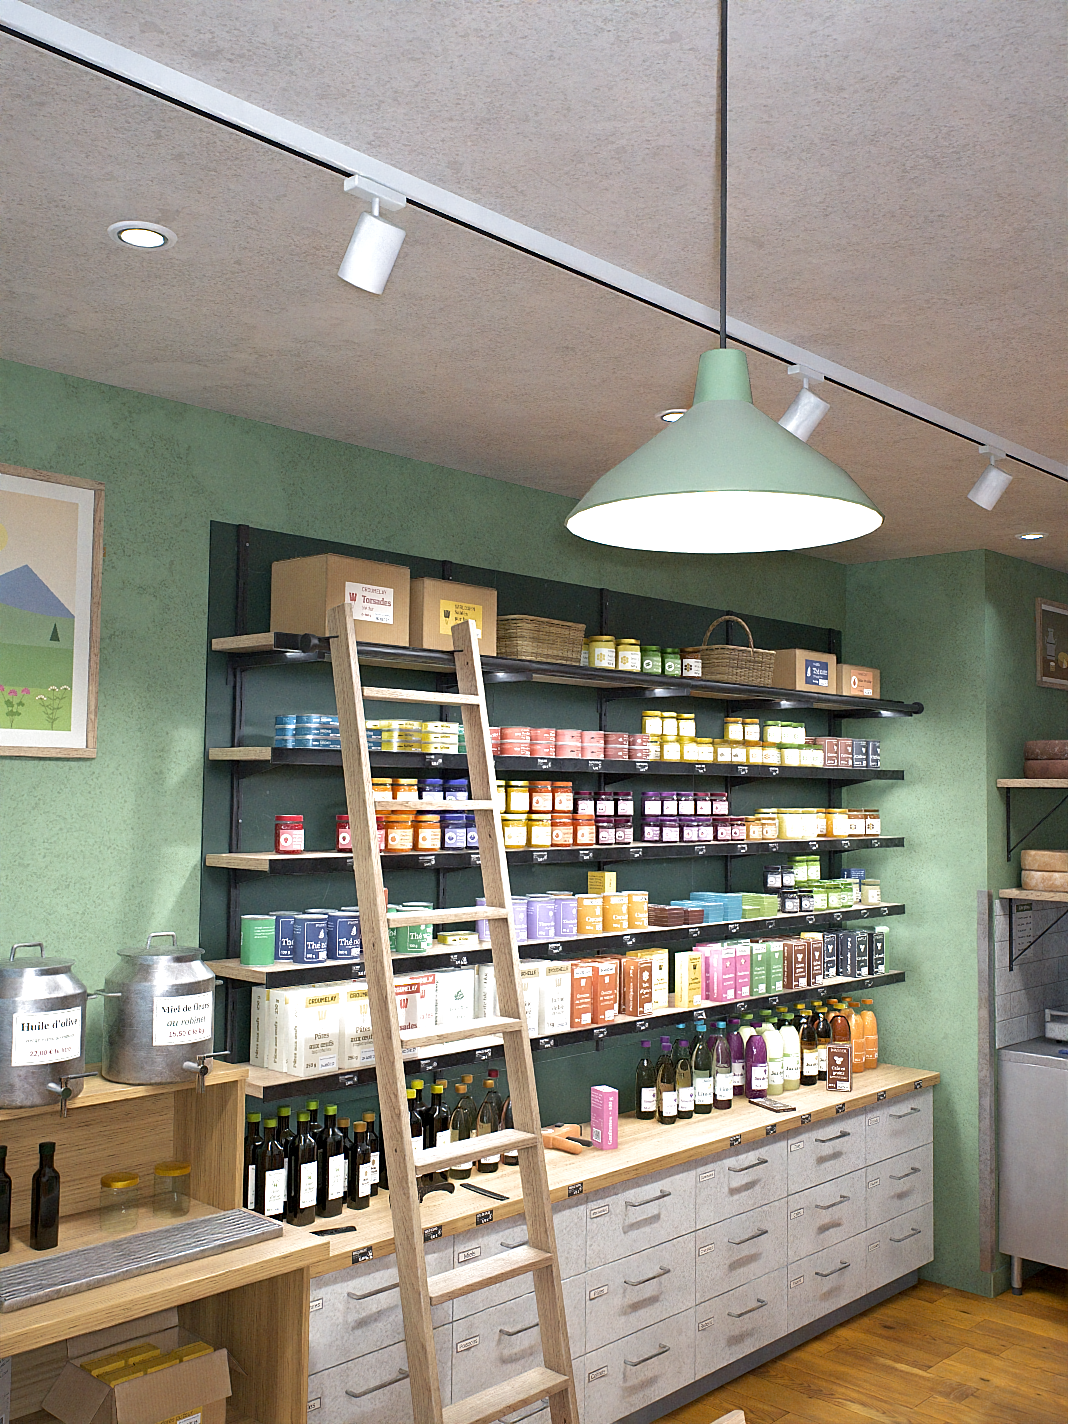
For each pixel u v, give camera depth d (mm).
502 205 2206
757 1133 4320
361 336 2857
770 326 2764
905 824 5395
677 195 2161
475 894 4028
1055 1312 4922
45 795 3076
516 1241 3551
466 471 4065
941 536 4996
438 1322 3346
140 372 3127
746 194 2154
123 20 1685
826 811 5106
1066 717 5739
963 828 5228
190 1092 3197
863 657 5563
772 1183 4406
